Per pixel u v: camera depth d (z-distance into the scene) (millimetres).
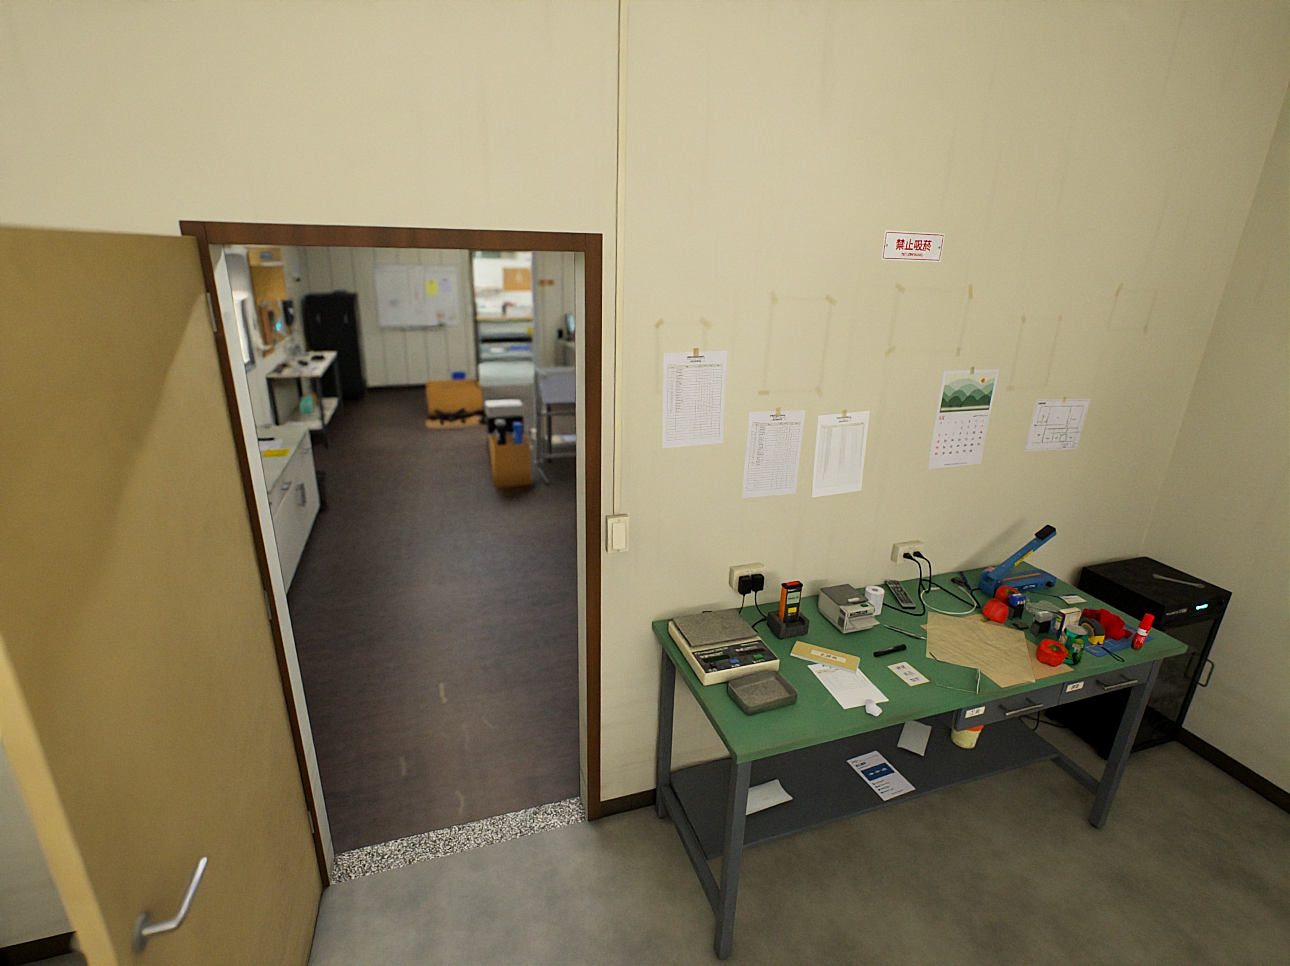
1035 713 3073
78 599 916
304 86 1432
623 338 1863
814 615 2269
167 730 1149
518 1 1509
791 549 2316
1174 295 2525
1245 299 2539
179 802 1175
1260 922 2113
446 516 5175
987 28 1909
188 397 1346
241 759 1494
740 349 1994
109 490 1017
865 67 1829
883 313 2118
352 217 1545
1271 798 2594
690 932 2031
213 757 1338
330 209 1525
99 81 1321
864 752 2542
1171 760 2802
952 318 2215
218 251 1538
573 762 2707
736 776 1708
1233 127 2341
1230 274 2579
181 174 1413
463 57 1511
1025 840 2390
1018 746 2593
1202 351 2685
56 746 847
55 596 866
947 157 2007
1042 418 2511
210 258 1475
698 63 1682
